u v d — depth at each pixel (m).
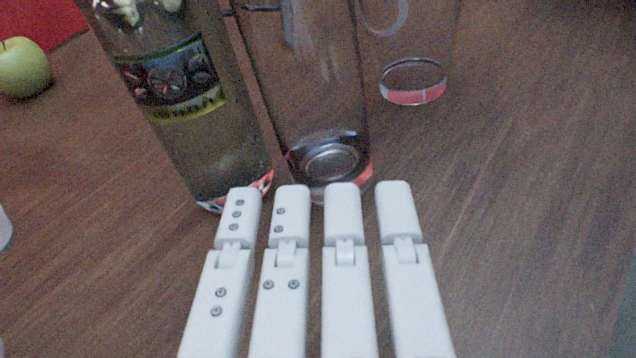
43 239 0.303
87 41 0.608
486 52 0.362
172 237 0.277
